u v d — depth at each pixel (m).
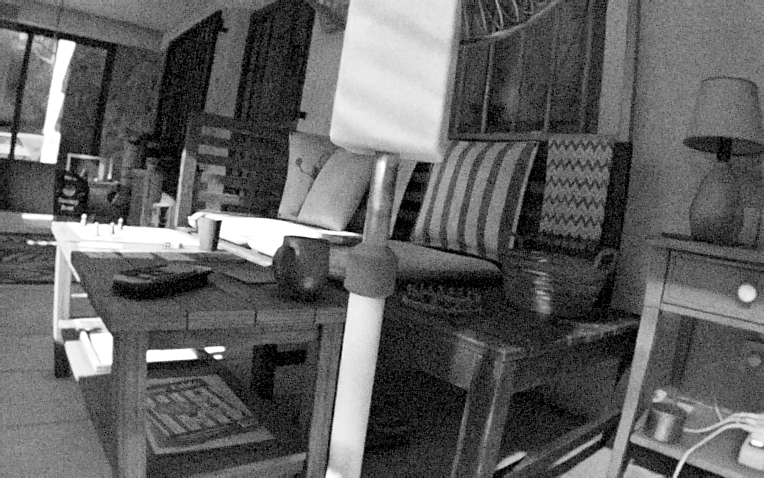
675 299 0.929
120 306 0.549
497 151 1.584
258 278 0.850
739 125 0.987
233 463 0.701
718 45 1.226
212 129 3.964
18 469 0.770
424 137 0.444
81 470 0.823
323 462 0.802
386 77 0.449
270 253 1.377
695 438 0.958
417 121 0.445
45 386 1.123
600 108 1.520
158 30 5.339
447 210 1.638
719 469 0.821
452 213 1.622
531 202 1.541
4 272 2.140
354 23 0.452
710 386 1.207
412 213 2.149
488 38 0.530
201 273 0.729
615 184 1.323
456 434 1.289
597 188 1.366
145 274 0.638
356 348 0.481
